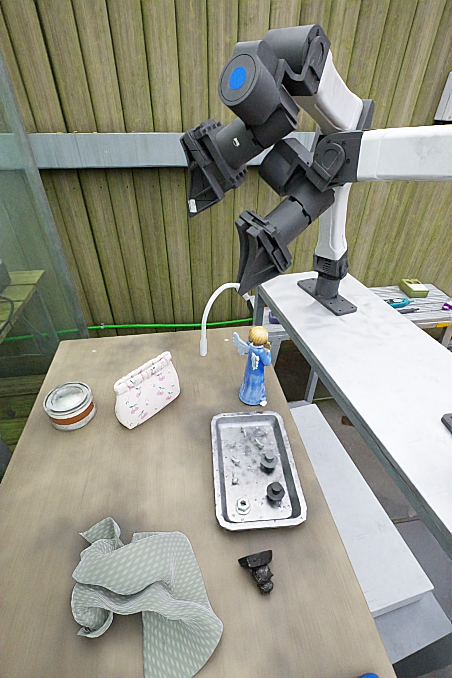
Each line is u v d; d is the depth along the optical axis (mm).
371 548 888
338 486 1028
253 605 384
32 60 1021
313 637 362
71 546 433
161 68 1079
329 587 399
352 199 1443
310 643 358
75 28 989
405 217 1536
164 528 452
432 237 1622
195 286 1593
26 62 1023
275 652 352
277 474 515
